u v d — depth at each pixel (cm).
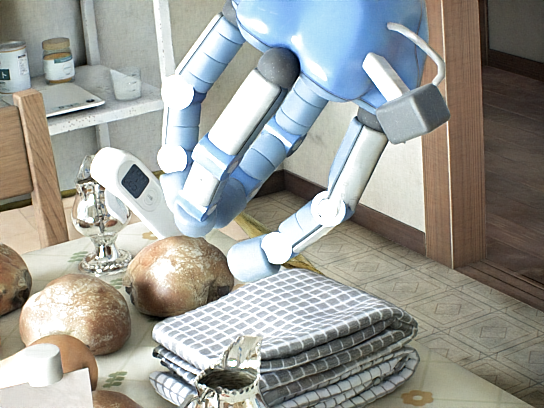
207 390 92.4
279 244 66.7
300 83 69.6
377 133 64.0
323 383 106.2
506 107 421.4
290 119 70.0
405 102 56.1
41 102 155.6
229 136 61.9
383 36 60.8
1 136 154.3
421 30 63.6
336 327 105.7
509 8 453.3
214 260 128.5
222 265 129.0
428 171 305.8
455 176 300.1
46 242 158.0
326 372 105.7
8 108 154.4
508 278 300.1
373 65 59.9
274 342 103.9
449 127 295.5
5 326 129.0
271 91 61.1
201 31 341.2
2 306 130.0
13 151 155.2
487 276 302.2
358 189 65.1
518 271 302.5
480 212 306.6
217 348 107.5
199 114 68.1
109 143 332.6
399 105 56.4
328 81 60.5
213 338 108.8
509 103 425.3
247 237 210.8
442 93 293.7
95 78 312.8
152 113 340.5
